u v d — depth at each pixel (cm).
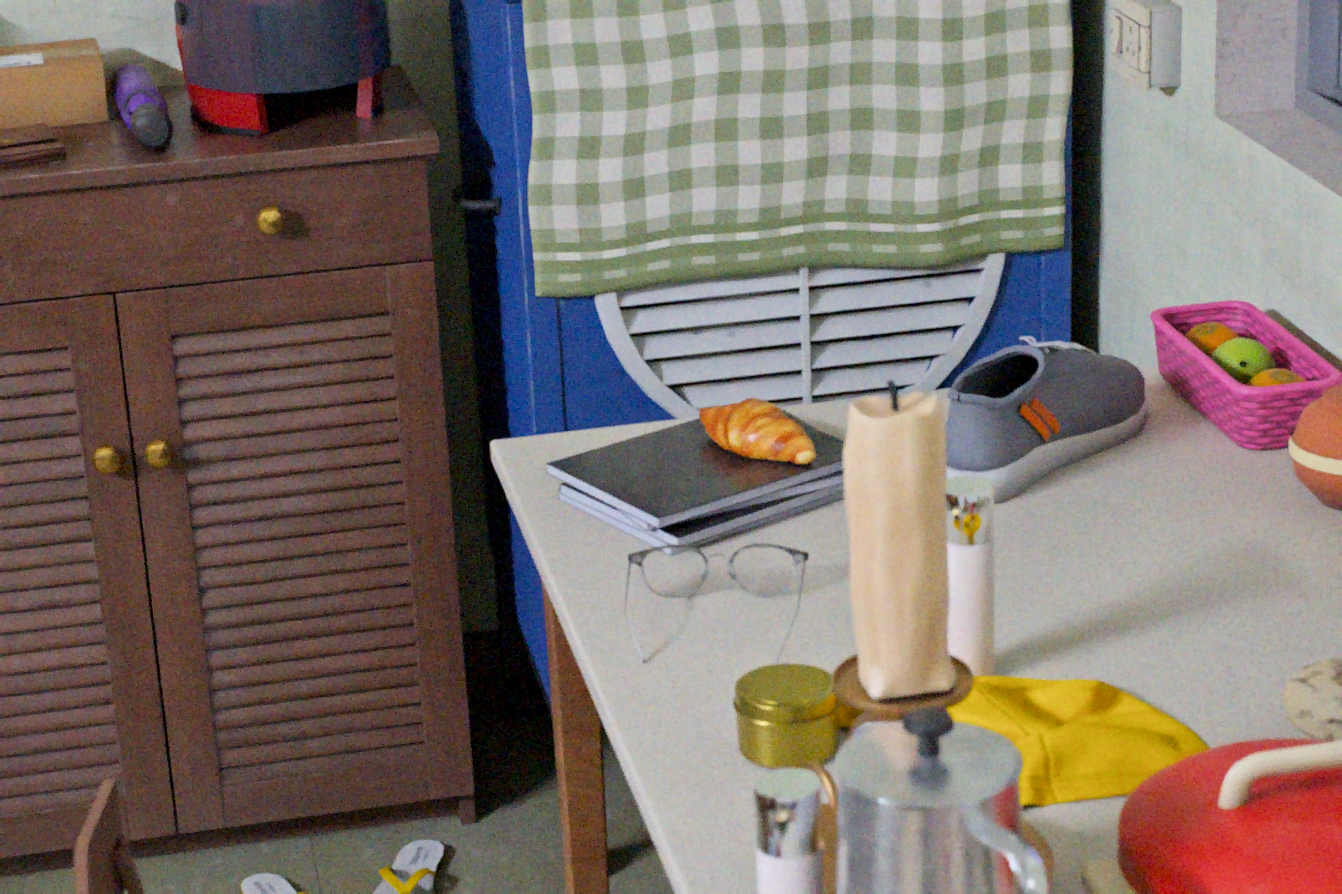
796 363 328.2
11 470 333.8
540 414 323.9
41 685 343.0
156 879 353.3
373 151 327.3
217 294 330.9
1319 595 234.4
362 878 351.3
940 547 181.0
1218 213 297.2
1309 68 292.7
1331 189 269.5
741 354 327.9
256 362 334.9
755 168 318.0
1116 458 263.9
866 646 183.3
